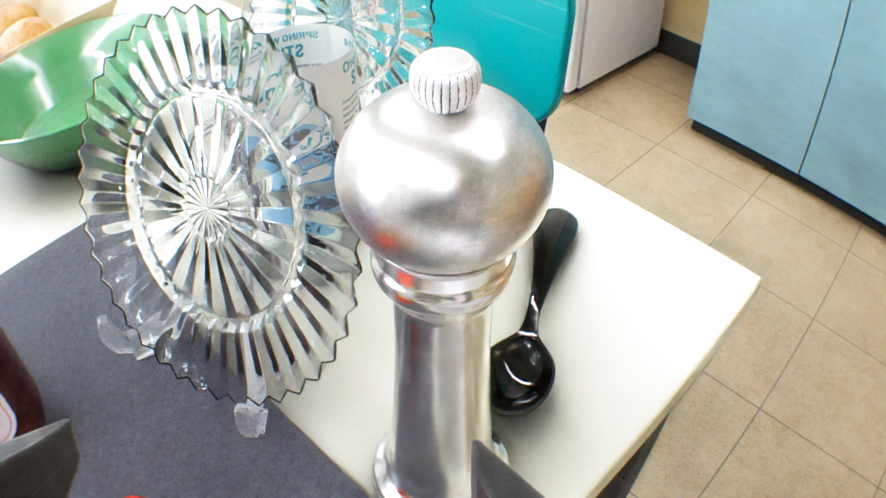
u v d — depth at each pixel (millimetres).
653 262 433
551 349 378
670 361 370
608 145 1883
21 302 390
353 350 377
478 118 170
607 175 1773
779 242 1578
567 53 669
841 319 1374
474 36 736
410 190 162
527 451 328
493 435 311
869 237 1599
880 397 1196
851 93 1457
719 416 1195
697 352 375
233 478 307
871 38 1337
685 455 1133
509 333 387
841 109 1502
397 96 179
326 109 362
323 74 347
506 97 182
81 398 335
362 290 412
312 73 344
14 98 544
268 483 307
